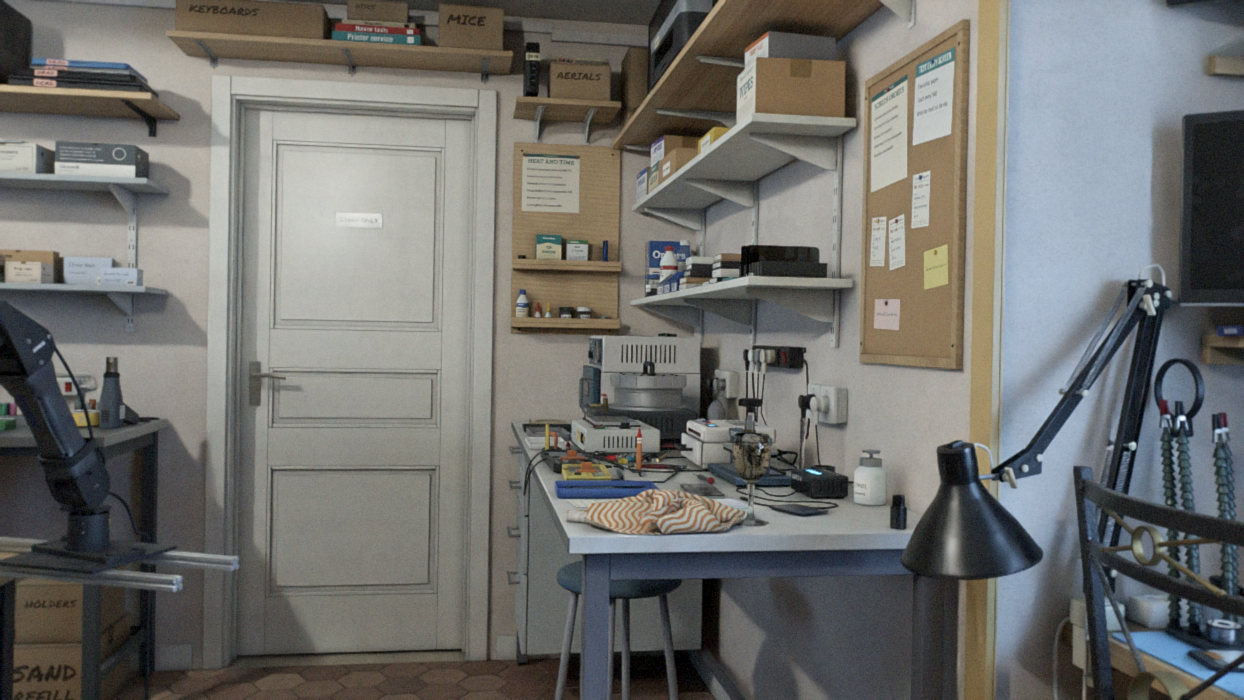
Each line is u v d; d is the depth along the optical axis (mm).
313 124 3590
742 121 2169
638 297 3671
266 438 3575
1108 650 1374
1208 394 1640
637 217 3668
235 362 3522
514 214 3587
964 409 1676
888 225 1969
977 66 1626
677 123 3184
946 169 1732
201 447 3443
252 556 3572
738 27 2191
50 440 1501
